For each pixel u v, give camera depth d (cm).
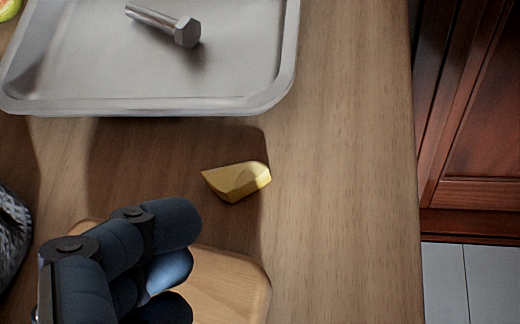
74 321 7.5
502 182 95.7
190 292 18.5
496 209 107.4
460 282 103.2
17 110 26.5
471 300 101.1
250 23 29.2
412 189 22.3
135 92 28.4
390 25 27.2
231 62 28.0
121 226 11.3
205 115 26.0
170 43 29.7
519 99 72.5
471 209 109.1
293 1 26.2
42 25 31.1
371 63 26.2
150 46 30.0
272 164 24.5
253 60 27.7
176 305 13.5
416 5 47.2
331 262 21.4
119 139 27.3
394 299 20.1
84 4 33.3
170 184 25.1
